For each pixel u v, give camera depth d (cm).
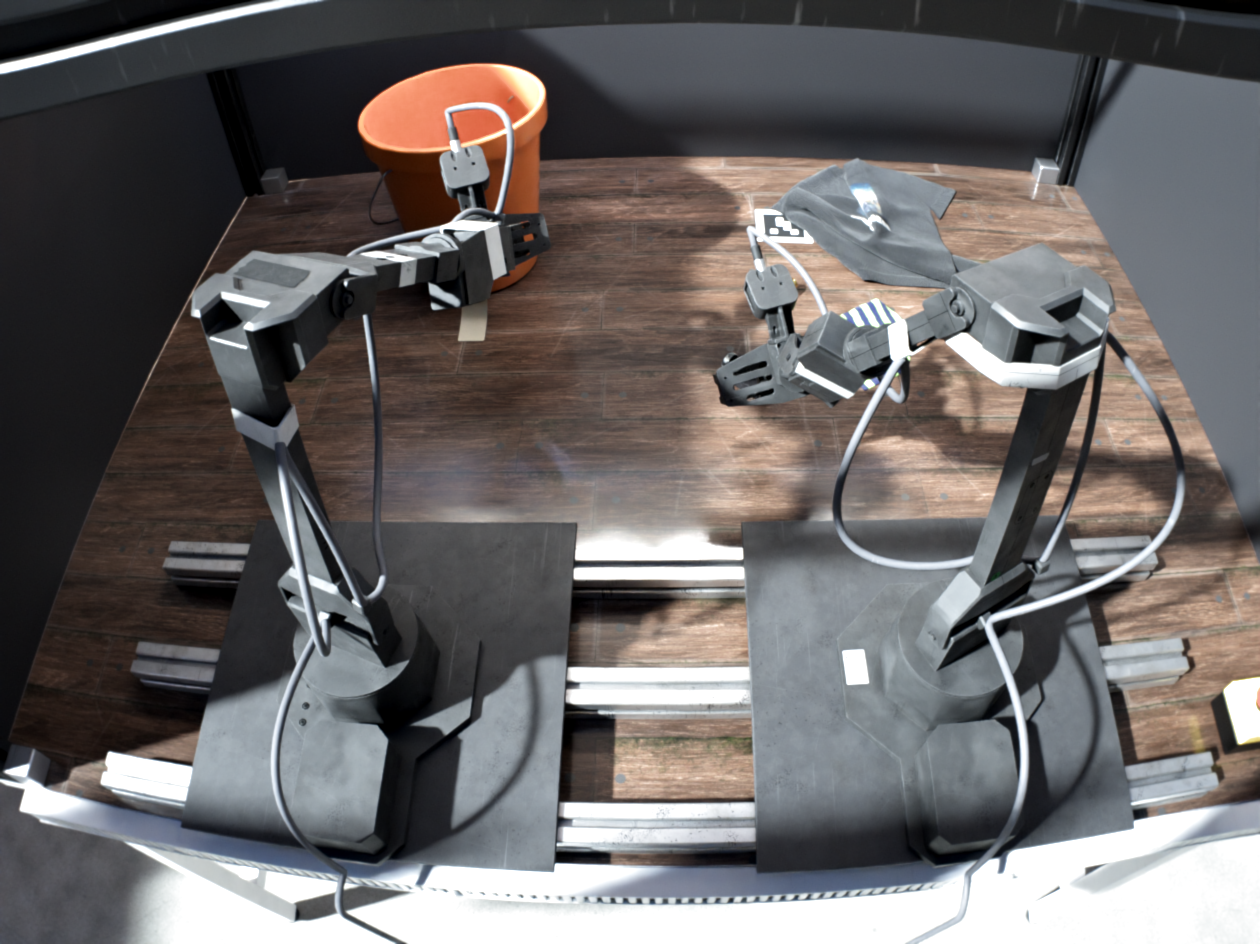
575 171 146.8
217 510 103.1
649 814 74.0
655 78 136.3
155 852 104.1
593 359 116.5
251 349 51.1
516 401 112.3
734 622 90.7
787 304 87.3
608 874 74.5
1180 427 104.4
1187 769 70.9
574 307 123.5
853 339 71.2
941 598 67.1
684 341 118.0
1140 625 86.3
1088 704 76.4
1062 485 99.5
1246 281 91.0
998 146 141.5
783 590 87.5
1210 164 96.1
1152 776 71.2
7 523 85.7
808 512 99.1
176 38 16.7
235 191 145.4
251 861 75.0
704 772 80.3
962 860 67.3
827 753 76.1
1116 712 80.0
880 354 67.1
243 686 82.4
